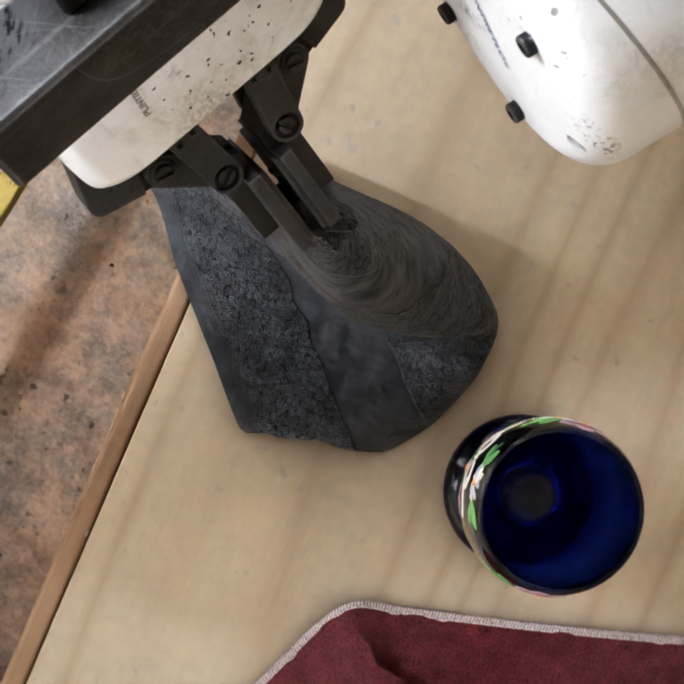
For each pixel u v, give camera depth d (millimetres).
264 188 540
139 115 494
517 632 798
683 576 803
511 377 807
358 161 810
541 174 810
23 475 1663
